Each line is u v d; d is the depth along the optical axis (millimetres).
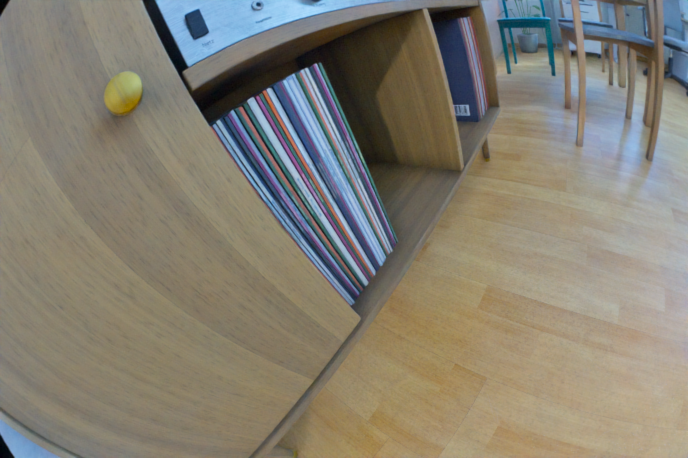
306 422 404
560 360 324
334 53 455
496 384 351
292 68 532
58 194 63
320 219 290
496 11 1866
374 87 476
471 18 506
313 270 256
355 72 470
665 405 120
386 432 353
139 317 122
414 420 356
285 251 224
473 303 487
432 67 370
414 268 611
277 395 246
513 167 739
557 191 598
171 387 141
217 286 176
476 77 588
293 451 348
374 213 363
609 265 389
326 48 454
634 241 382
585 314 355
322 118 257
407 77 415
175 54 143
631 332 271
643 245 360
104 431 69
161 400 131
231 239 180
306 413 421
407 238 432
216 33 152
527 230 557
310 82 232
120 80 70
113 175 97
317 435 377
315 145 260
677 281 249
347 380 457
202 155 147
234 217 178
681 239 288
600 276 386
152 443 111
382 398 408
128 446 86
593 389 250
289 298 238
